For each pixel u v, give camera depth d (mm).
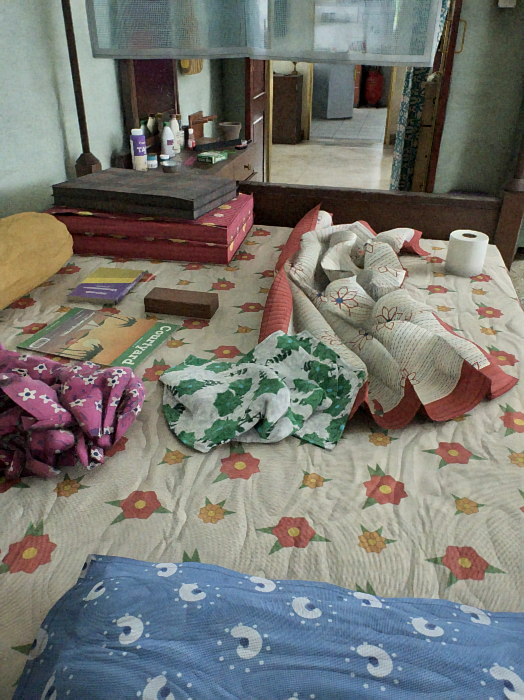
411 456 895
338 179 5102
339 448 909
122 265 1585
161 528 760
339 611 570
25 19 1722
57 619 603
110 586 612
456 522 775
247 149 2819
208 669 503
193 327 1265
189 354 1160
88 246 1642
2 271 1238
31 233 1360
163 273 1539
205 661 512
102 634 547
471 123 3472
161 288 1347
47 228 1414
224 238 1560
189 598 577
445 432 949
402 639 534
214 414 945
